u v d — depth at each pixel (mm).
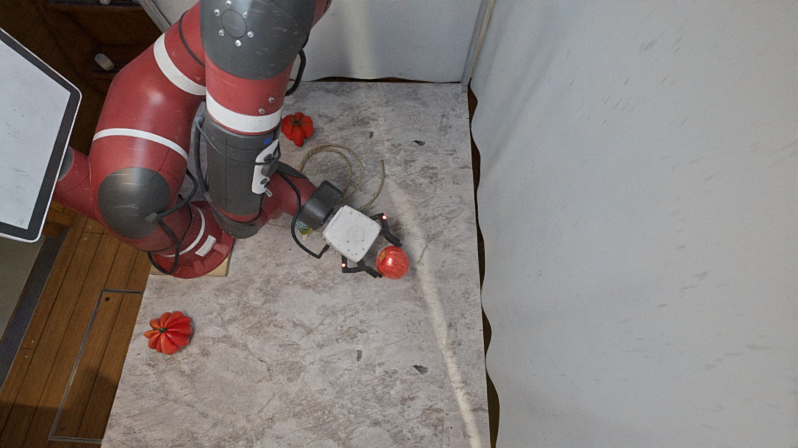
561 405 430
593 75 377
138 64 554
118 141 519
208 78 366
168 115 574
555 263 446
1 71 421
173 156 568
